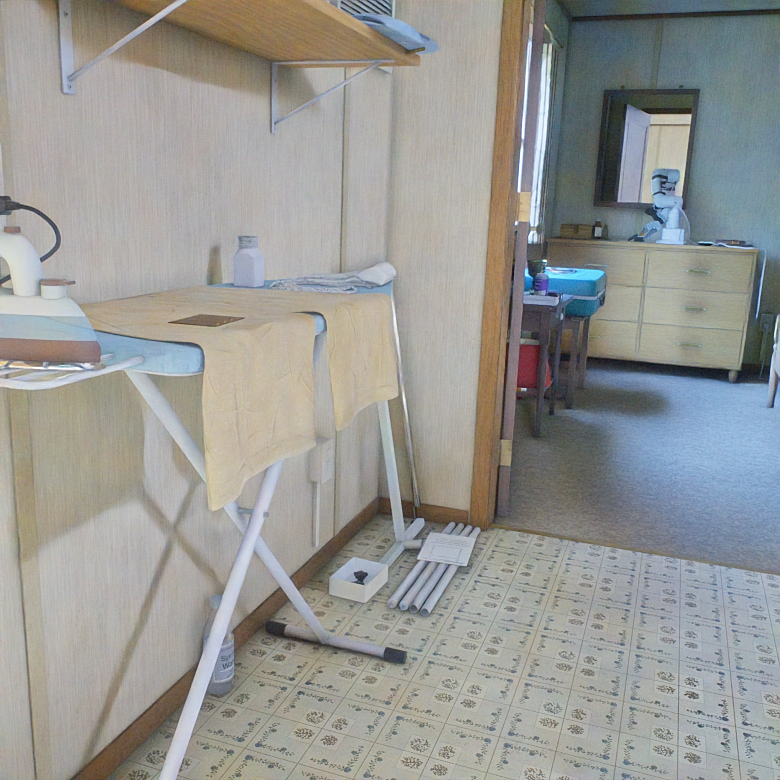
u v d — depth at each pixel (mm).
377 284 1699
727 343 5152
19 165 1150
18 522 1220
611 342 5391
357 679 1839
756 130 5275
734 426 4153
